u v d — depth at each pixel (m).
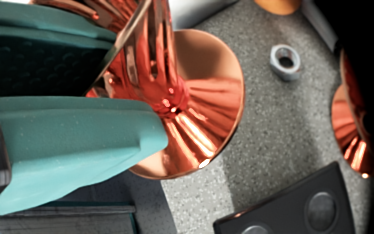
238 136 0.227
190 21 0.258
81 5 0.120
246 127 0.222
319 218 0.101
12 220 0.693
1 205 0.052
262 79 0.209
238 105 0.109
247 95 0.221
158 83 0.094
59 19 0.051
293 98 0.186
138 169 0.149
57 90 0.069
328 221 0.096
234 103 0.111
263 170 0.208
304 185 0.108
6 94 0.062
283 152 0.195
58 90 0.069
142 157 0.069
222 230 0.141
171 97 0.129
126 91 0.077
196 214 0.251
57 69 0.059
